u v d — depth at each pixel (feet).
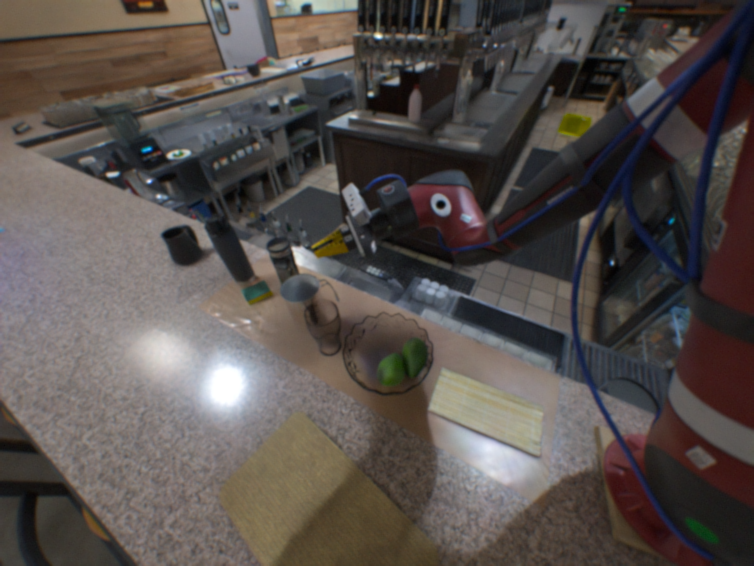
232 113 9.840
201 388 2.239
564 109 19.184
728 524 0.738
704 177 0.679
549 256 8.578
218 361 2.402
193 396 2.195
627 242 6.392
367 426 2.035
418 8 5.524
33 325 2.677
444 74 8.027
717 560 0.856
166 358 2.425
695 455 0.745
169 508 1.718
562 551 1.575
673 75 0.847
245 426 2.040
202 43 12.884
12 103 8.985
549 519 1.670
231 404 2.150
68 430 2.030
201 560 1.560
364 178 7.747
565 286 7.742
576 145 1.094
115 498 1.754
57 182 4.715
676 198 5.410
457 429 2.014
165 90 9.132
